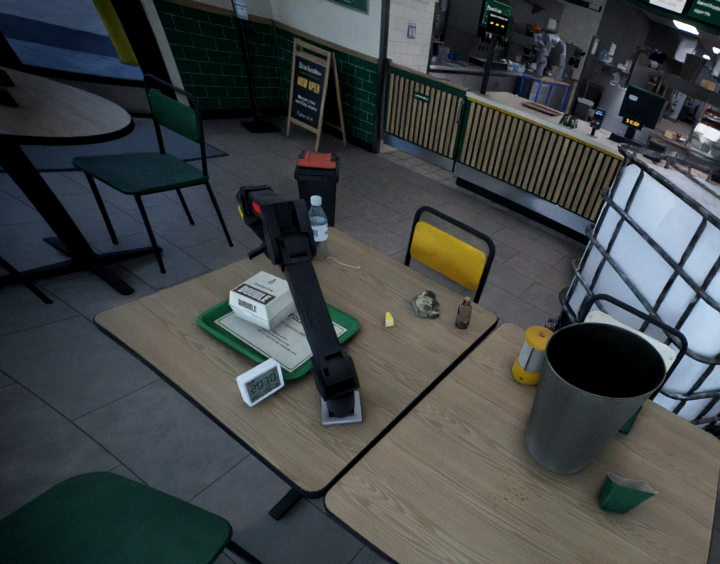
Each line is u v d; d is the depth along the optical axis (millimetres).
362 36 3372
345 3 3271
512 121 3268
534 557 724
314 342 737
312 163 2302
